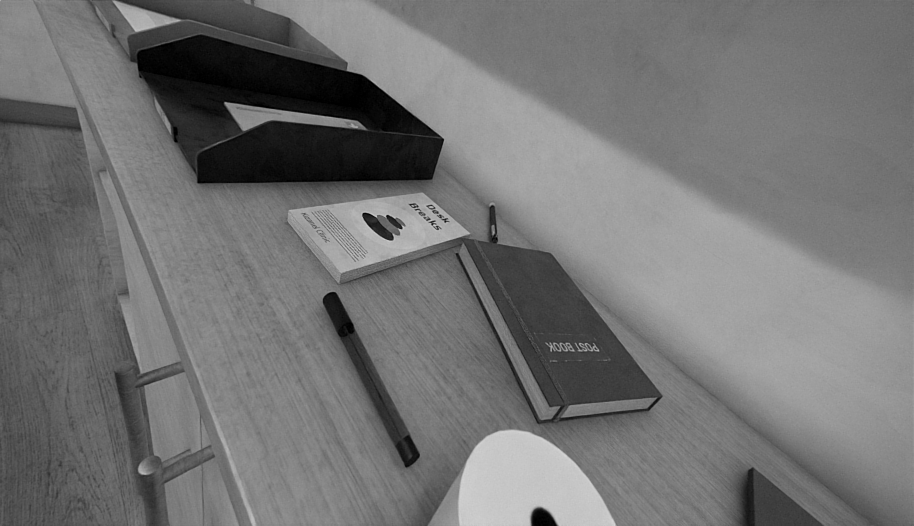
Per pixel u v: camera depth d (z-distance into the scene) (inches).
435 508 8.51
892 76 12.61
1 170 59.16
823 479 15.32
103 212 39.97
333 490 8.00
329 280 12.98
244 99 21.37
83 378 41.22
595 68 18.55
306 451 8.39
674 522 10.77
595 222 19.82
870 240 13.40
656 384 15.75
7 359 40.41
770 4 14.12
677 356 18.07
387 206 17.71
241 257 12.22
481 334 13.88
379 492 8.31
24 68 66.12
